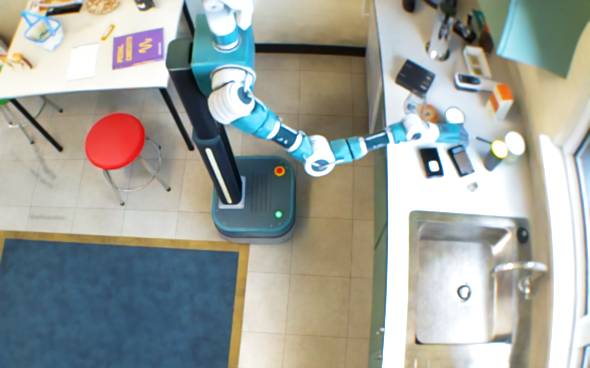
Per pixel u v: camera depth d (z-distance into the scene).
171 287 2.689
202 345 2.579
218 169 2.083
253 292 2.614
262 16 2.653
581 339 1.095
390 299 1.606
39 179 3.020
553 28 0.902
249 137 2.852
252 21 2.709
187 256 2.721
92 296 2.751
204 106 1.644
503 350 1.478
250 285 2.626
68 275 2.808
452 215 1.638
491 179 1.646
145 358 2.610
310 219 2.666
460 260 1.746
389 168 1.725
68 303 2.764
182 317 2.636
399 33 1.870
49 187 2.990
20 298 2.823
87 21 2.373
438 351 1.527
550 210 1.354
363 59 2.874
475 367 1.485
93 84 2.244
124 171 2.928
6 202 3.021
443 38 1.676
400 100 1.788
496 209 1.614
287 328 2.535
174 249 2.743
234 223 2.474
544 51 1.054
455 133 1.500
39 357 2.707
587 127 1.098
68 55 2.327
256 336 2.550
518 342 1.471
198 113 1.676
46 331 2.742
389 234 1.664
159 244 2.765
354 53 2.859
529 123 1.590
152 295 2.695
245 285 2.626
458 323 1.687
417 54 1.830
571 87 1.086
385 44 1.864
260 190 2.496
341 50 2.853
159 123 2.976
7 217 2.990
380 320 2.006
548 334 1.372
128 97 3.067
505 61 1.759
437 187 1.676
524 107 1.625
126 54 2.235
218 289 2.644
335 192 2.682
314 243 2.628
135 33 2.263
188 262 2.711
